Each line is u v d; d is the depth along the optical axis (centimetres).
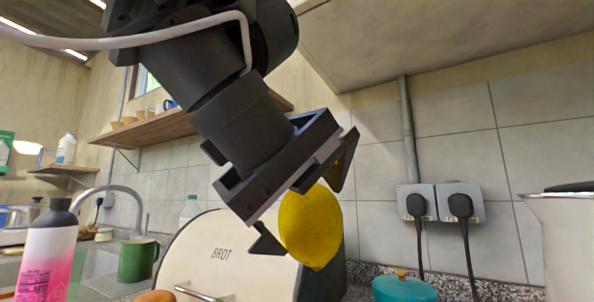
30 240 30.7
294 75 76.1
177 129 91.5
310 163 15.5
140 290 49.4
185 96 13.1
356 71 53.7
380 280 38.3
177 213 96.5
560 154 39.8
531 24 39.3
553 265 16.5
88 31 186.9
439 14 37.1
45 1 163.3
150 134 98.5
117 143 113.6
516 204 41.7
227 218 52.1
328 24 39.2
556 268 16.3
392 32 41.1
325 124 15.8
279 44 17.2
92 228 111.5
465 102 48.5
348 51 46.4
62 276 32.1
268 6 16.6
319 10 36.2
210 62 12.5
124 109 147.6
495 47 45.3
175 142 108.3
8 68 161.1
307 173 15.5
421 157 51.2
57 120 180.6
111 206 129.8
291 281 32.5
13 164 158.5
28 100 167.9
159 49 11.9
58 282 31.5
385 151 55.6
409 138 51.9
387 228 52.4
